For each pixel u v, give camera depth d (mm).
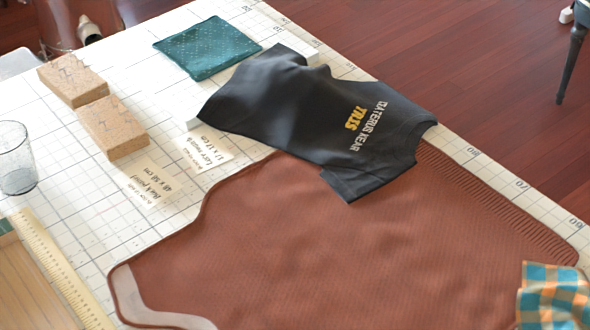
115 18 2707
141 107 1317
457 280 1017
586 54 2687
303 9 2964
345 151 1200
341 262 1049
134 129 1230
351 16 2916
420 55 2719
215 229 1101
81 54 1438
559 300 962
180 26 1459
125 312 1000
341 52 2750
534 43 2746
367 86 1328
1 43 2872
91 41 2654
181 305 1007
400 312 985
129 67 1369
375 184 1149
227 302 1007
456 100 2530
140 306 1007
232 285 1026
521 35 2785
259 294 1014
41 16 2596
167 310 1001
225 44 1403
